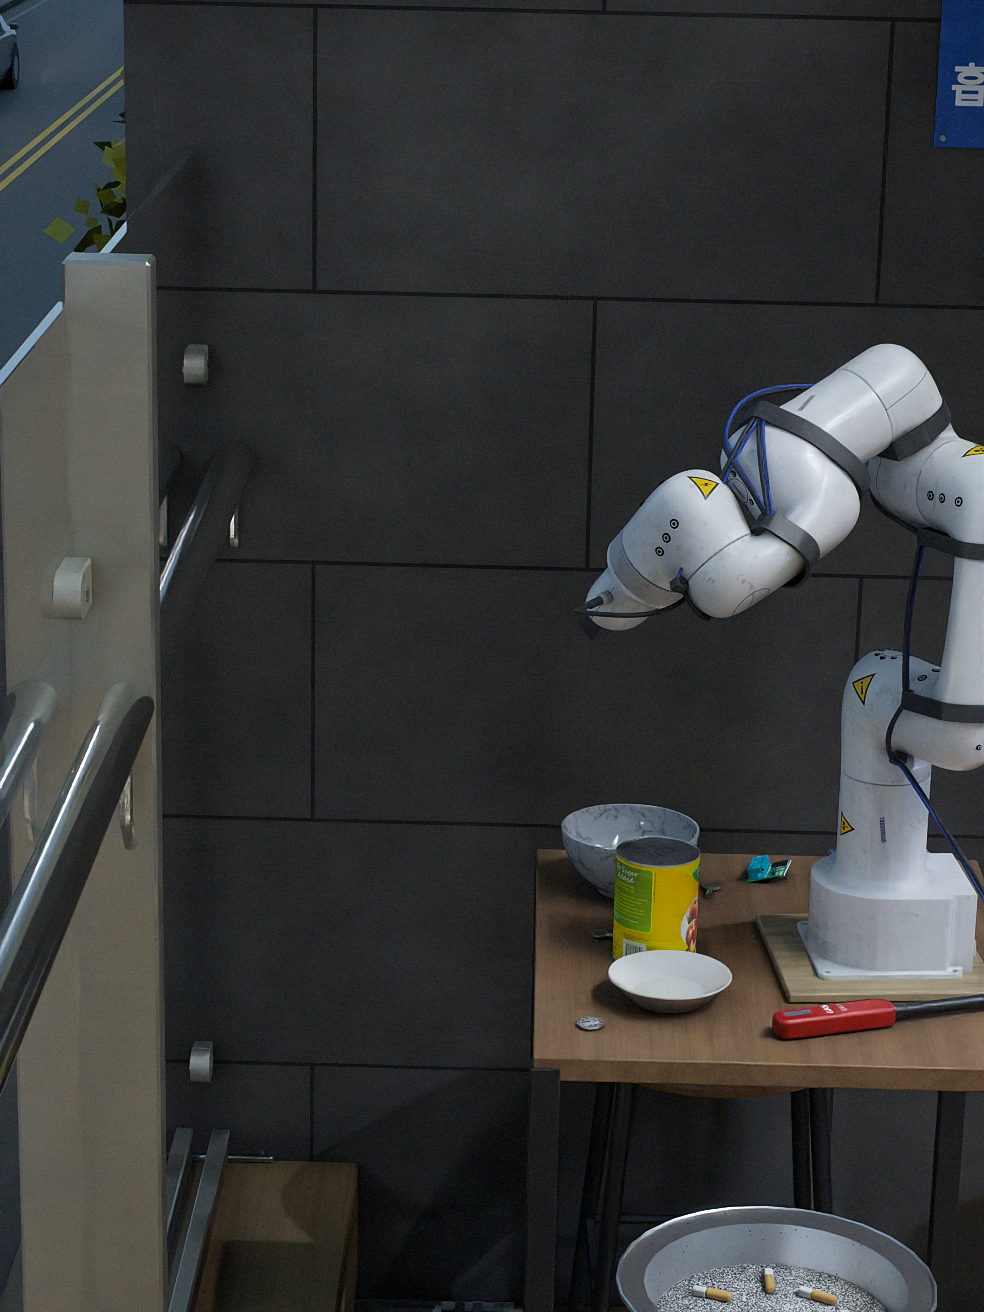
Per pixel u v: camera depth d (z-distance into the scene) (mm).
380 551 3384
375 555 3385
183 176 3268
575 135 3248
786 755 3444
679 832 2980
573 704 3431
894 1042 2634
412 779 3461
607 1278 3281
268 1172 3571
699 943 2837
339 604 3402
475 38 3220
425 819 3474
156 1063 2619
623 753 3447
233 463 3257
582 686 3425
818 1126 3249
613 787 3459
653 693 3426
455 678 3425
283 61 3231
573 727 3439
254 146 3257
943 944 2738
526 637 3410
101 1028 2610
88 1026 2610
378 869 3493
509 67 3228
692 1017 2676
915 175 3254
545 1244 2639
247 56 3230
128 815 2522
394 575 3392
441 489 3362
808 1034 2634
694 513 2521
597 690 3426
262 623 3410
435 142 3253
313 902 3506
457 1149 3593
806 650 3408
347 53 3227
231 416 3343
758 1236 2569
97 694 2523
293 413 3341
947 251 3276
